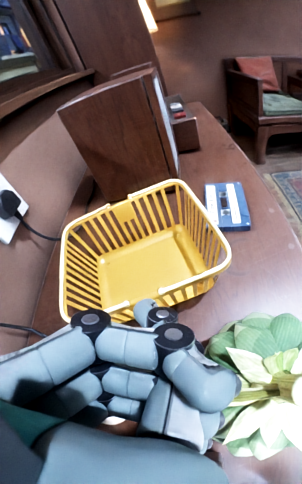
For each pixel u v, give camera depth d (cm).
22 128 30.5
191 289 22.8
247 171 32.7
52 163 39.8
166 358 5.0
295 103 108.8
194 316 21.1
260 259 22.4
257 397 6.5
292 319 10.3
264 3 74.7
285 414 6.4
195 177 35.8
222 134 43.8
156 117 23.8
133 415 6.2
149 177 32.6
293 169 130.1
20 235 29.1
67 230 24.5
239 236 25.4
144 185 34.1
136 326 22.4
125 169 31.6
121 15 43.1
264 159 138.8
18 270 27.6
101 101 22.2
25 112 31.0
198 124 51.2
